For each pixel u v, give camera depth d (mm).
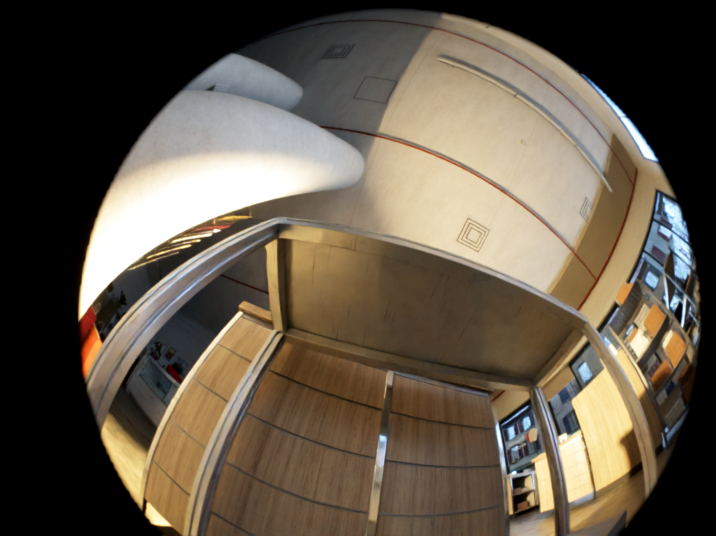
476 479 463
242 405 362
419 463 475
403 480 423
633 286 950
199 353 4819
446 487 429
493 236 3311
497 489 439
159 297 120
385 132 2369
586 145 1391
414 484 420
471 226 3245
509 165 2409
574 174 2023
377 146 2549
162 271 4234
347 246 399
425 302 507
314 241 396
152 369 1633
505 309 493
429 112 2037
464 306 502
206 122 214
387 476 422
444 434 574
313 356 634
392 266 458
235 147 475
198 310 5241
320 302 535
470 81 1394
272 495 278
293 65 1041
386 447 490
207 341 5306
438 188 2937
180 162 236
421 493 402
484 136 2166
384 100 1933
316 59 1047
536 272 3571
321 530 254
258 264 4067
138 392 1054
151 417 1046
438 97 1794
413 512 352
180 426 257
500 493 426
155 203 234
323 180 1784
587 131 1098
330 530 262
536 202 2705
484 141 2231
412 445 515
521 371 634
